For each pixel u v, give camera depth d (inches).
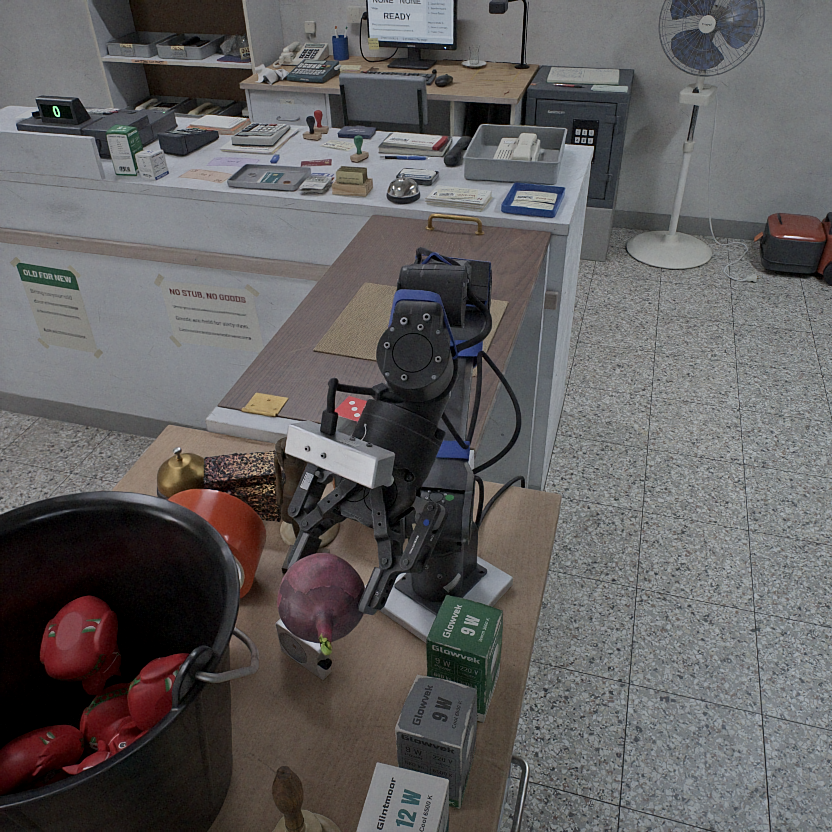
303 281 81.12
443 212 71.81
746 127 136.22
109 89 152.67
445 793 25.63
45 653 28.73
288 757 31.60
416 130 152.71
